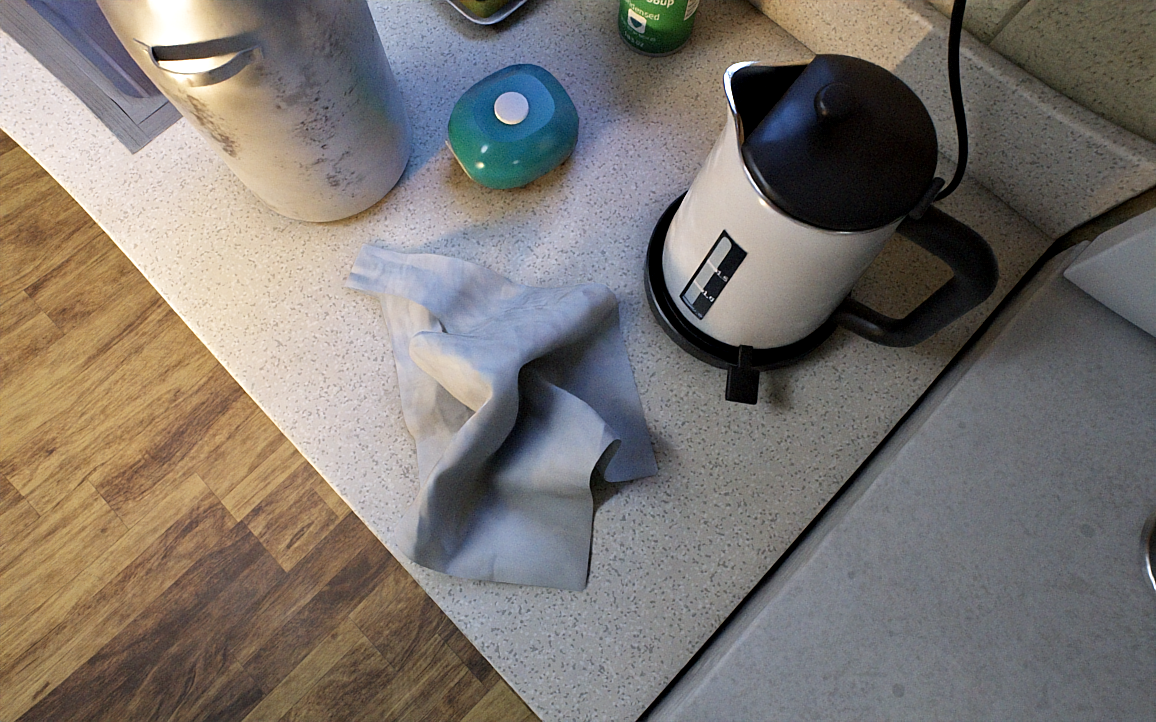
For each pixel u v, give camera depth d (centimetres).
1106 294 53.7
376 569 135.8
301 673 130.8
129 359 146.9
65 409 144.0
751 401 52.9
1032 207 59.9
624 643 52.2
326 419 56.6
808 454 55.9
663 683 51.5
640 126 63.8
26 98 64.3
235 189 62.0
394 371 57.7
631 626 52.5
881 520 51.0
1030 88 53.3
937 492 51.5
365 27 47.5
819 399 57.1
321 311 59.0
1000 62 53.9
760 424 56.5
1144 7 47.7
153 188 62.1
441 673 130.9
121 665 131.2
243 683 130.3
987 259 38.5
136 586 134.8
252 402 144.5
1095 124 52.4
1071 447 52.4
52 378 145.8
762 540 54.2
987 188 62.2
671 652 52.0
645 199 61.8
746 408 56.9
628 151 63.1
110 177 62.3
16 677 131.1
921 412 56.0
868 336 51.9
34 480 140.2
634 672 51.7
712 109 64.2
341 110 48.8
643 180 62.3
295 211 58.5
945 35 54.6
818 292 45.1
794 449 56.0
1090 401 53.3
